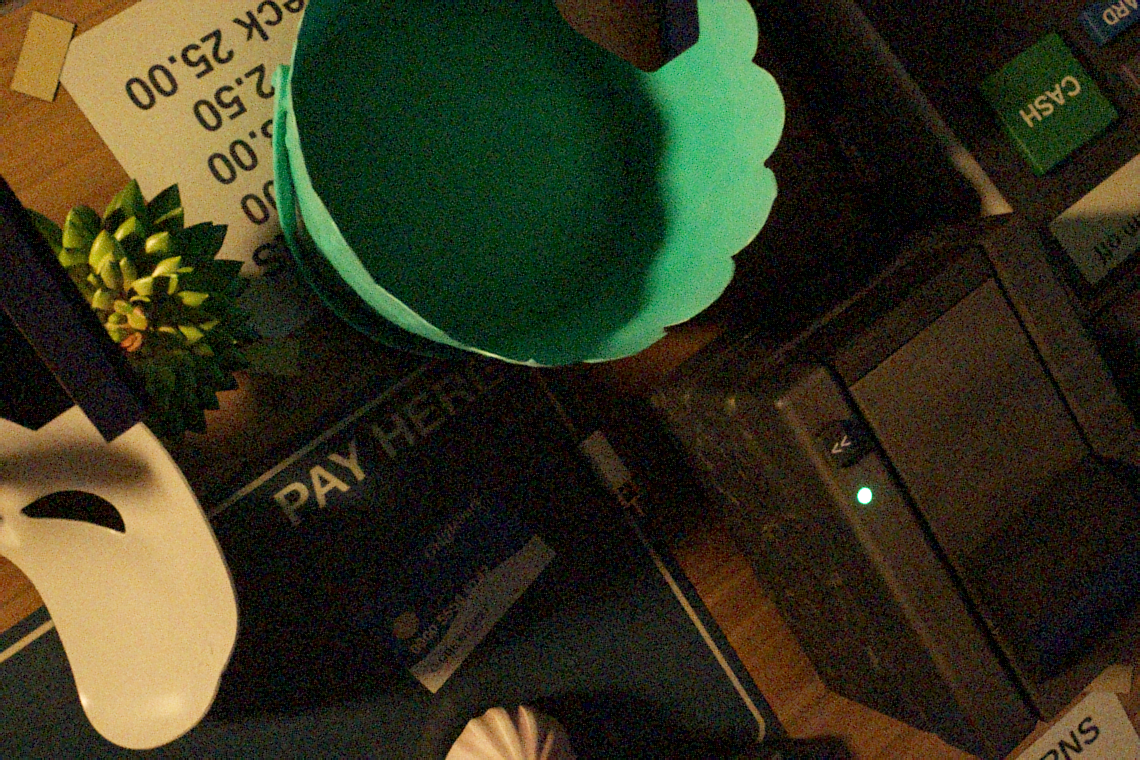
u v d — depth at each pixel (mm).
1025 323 541
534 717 575
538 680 607
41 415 136
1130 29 652
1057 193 624
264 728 562
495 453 598
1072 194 626
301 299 566
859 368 511
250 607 559
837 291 581
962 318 528
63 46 530
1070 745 719
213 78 552
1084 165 631
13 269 119
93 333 129
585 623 615
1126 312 606
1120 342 599
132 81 540
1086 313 616
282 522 564
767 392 510
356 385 575
